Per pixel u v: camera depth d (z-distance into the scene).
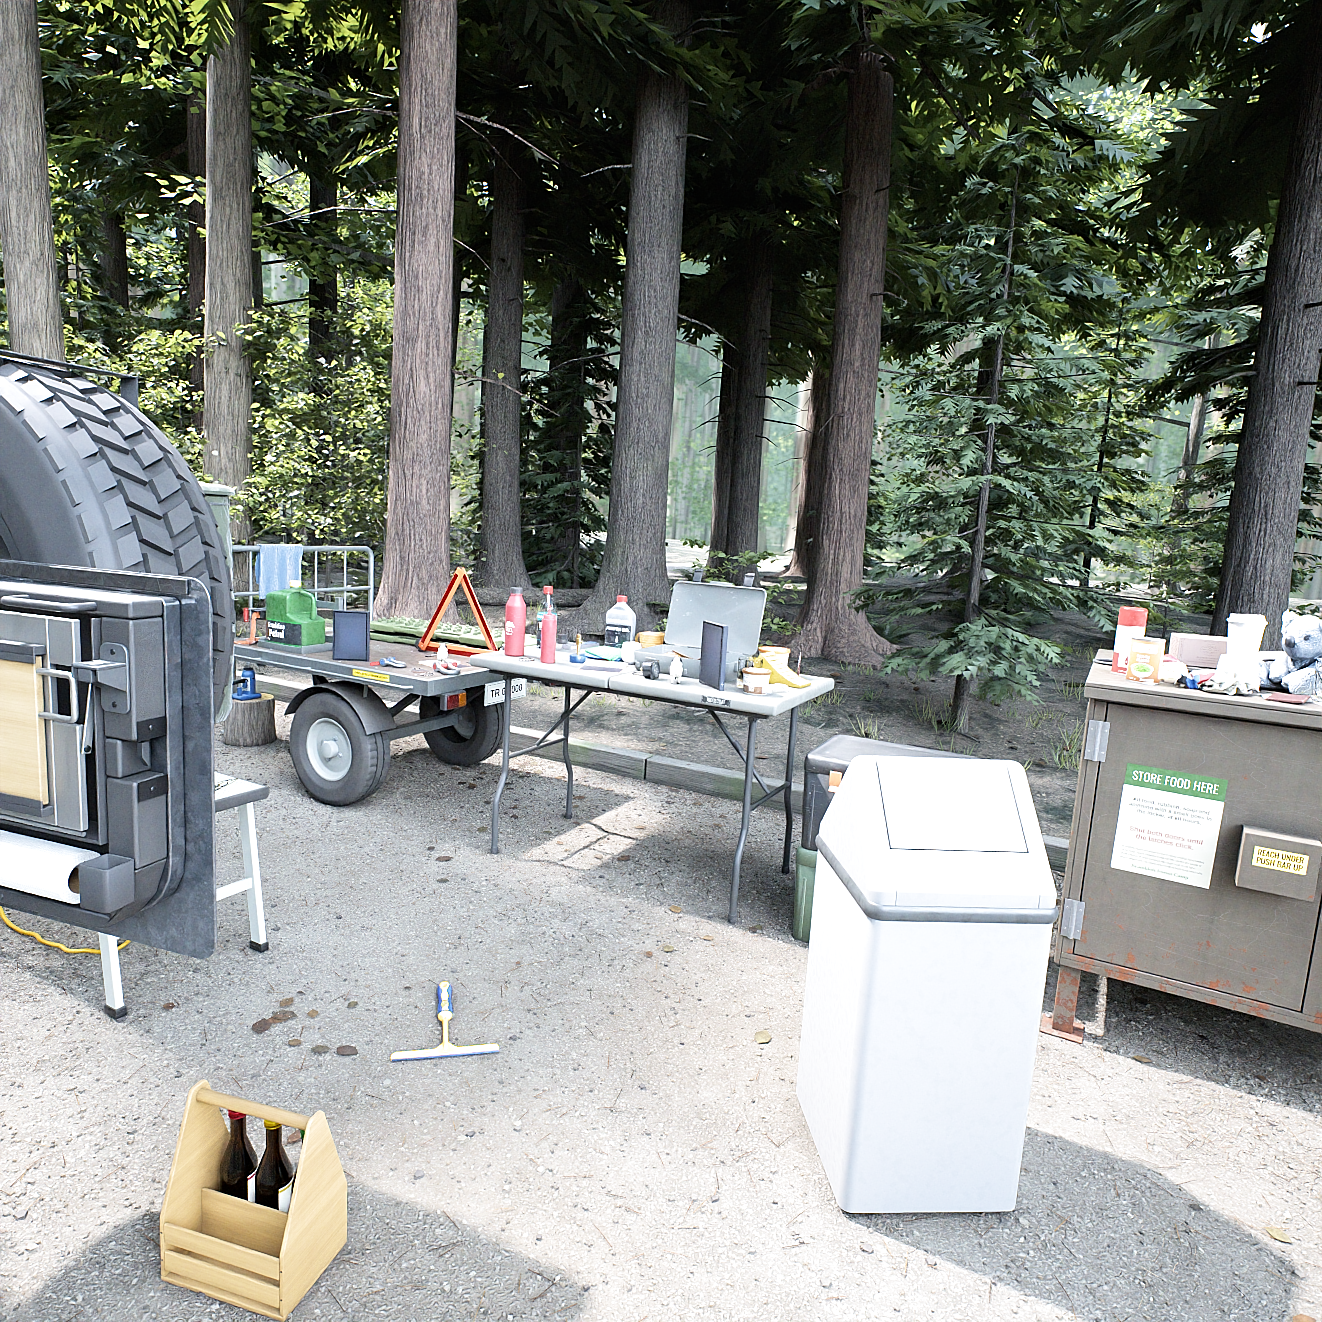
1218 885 2.099
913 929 1.572
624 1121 1.889
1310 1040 2.368
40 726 1.069
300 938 2.595
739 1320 1.432
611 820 3.767
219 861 3.106
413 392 6.940
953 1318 1.459
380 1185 1.671
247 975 2.377
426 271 6.832
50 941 2.493
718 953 2.654
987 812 1.659
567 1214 1.629
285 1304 1.381
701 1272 1.520
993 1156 1.656
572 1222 1.611
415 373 6.921
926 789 1.672
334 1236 1.498
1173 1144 1.920
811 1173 1.769
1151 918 2.175
